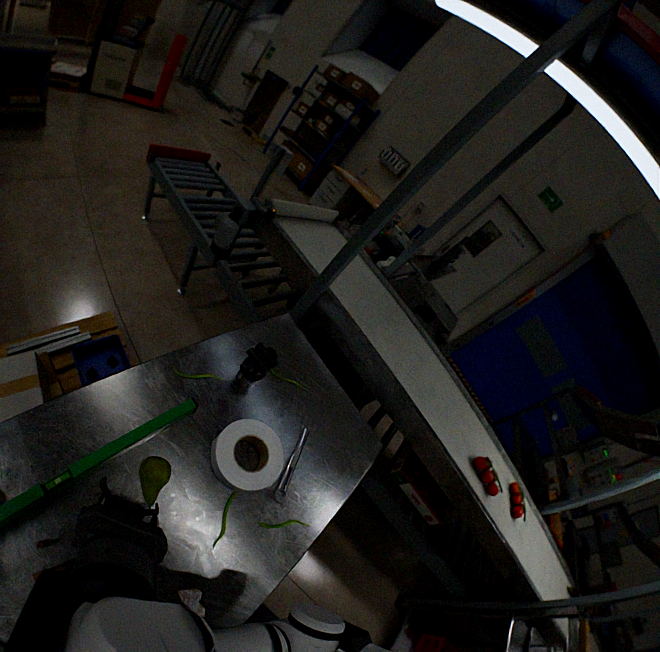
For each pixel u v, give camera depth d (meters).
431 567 1.058
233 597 0.356
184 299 1.516
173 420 0.442
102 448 0.329
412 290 1.871
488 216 2.867
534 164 2.246
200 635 0.124
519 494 1.017
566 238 2.349
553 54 0.247
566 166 2.027
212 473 0.472
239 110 4.132
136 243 1.455
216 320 1.601
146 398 0.461
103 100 1.924
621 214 1.825
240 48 3.666
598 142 1.668
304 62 3.203
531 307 2.842
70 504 0.277
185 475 0.436
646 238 1.539
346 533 1.361
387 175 3.373
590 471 2.777
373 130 3.192
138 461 0.393
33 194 1.006
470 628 1.387
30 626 0.052
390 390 0.842
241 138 3.720
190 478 0.440
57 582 0.095
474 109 0.399
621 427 1.207
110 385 0.422
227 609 0.336
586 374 2.608
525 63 0.290
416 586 1.393
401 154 3.135
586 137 1.731
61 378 0.759
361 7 2.310
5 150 0.875
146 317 1.287
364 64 3.031
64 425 0.329
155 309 1.348
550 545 1.102
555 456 1.460
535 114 1.966
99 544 0.158
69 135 1.380
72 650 0.059
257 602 0.373
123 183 1.601
